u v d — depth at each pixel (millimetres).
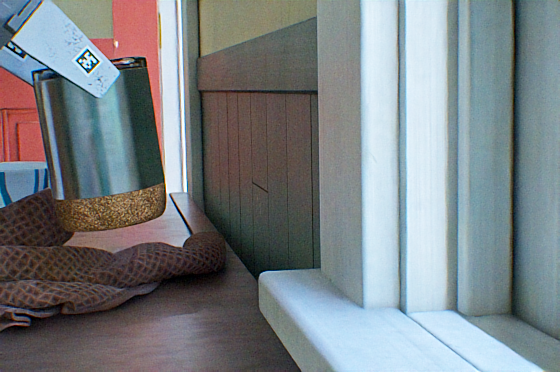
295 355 426
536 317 408
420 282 430
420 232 428
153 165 566
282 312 456
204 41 1278
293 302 452
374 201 430
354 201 443
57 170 554
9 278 650
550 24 384
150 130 566
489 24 408
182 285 741
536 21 397
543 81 393
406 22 416
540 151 398
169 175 2324
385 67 424
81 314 652
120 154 548
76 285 652
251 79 829
